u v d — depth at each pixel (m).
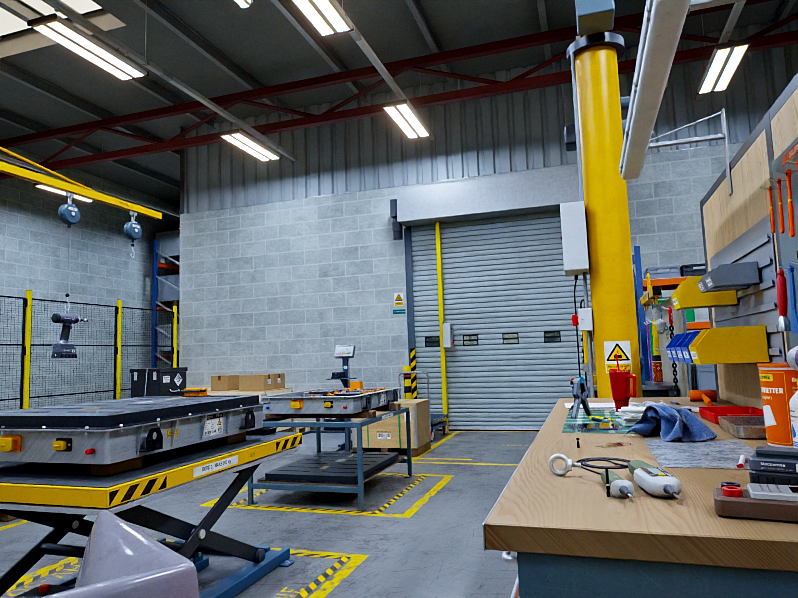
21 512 2.700
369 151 9.810
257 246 10.203
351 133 9.946
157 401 2.970
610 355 3.310
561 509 0.942
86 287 13.206
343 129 10.001
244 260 10.261
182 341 10.524
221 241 10.447
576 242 3.379
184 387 9.240
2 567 3.412
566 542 0.844
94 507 2.218
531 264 8.623
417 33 8.069
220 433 2.917
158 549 1.367
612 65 3.476
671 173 8.187
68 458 2.292
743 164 2.183
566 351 8.361
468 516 4.154
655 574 0.818
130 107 10.085
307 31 7.745
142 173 13.040
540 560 0.867
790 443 1.416
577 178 8.098
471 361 8.792
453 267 8.995
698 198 8.050
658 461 1.305
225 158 10.713
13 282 11.526
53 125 10.727
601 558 0.841
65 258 12.720
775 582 0.773
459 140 9.329
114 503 2.112
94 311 13.378
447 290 8.992
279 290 9.989
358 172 9.840
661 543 0.806
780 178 1.670
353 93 9.836
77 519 2.986
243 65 8.783
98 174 13.554
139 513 2.433
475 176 9.069
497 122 9.189
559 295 8.458
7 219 11.491
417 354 9.053
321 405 4.652
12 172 3.051
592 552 0.832
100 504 2.089
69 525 2.939
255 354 10.028
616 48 3.512
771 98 8.012
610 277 3.341
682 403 2.631
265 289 10.078
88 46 5.907
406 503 4.578
